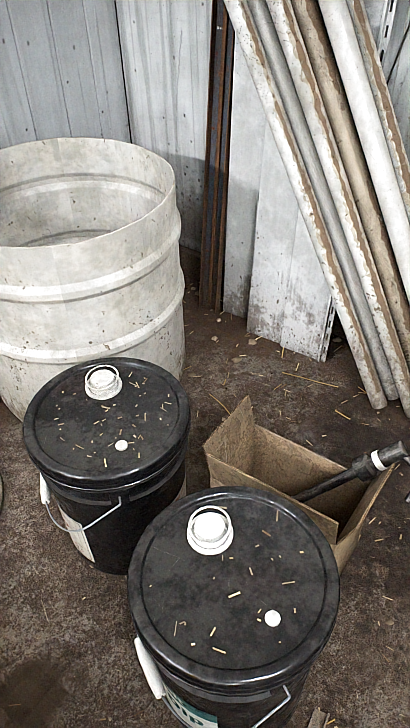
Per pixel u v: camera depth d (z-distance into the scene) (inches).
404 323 57.36
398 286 55.75
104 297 49.18
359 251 53.20
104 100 68.42
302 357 68.96
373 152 48.99
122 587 48.91
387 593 47.99
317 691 42.78
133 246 48.11
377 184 50.40
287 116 49.89
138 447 41.30
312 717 41.42
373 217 52.88
